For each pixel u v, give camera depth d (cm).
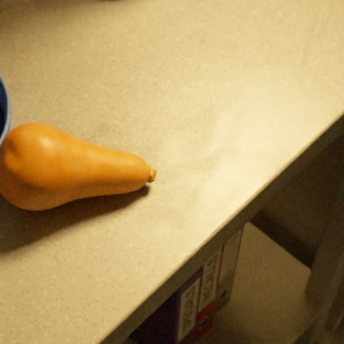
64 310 68.2
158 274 70.0
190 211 73.1
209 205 73.4
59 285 69.2
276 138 77.1
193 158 75.8
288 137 77.2
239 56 81.7
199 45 82.2
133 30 82.9
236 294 150.2
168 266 70.4
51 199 68.9
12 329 67.2
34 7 84.0
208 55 81.7
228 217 72.9
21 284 69.2
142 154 75.8
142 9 84.3
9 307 68.2
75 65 80.6
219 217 72.9
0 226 71.8
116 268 70.2
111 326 67.6
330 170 136.1
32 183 67.6
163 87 79.6
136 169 71.5
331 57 82.0
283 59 81.7
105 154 70.8
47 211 72.6
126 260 70.6
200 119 77.9
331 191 139.4
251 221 163.3
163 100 78.9
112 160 70.8
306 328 149.3
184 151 76.1
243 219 75.5
